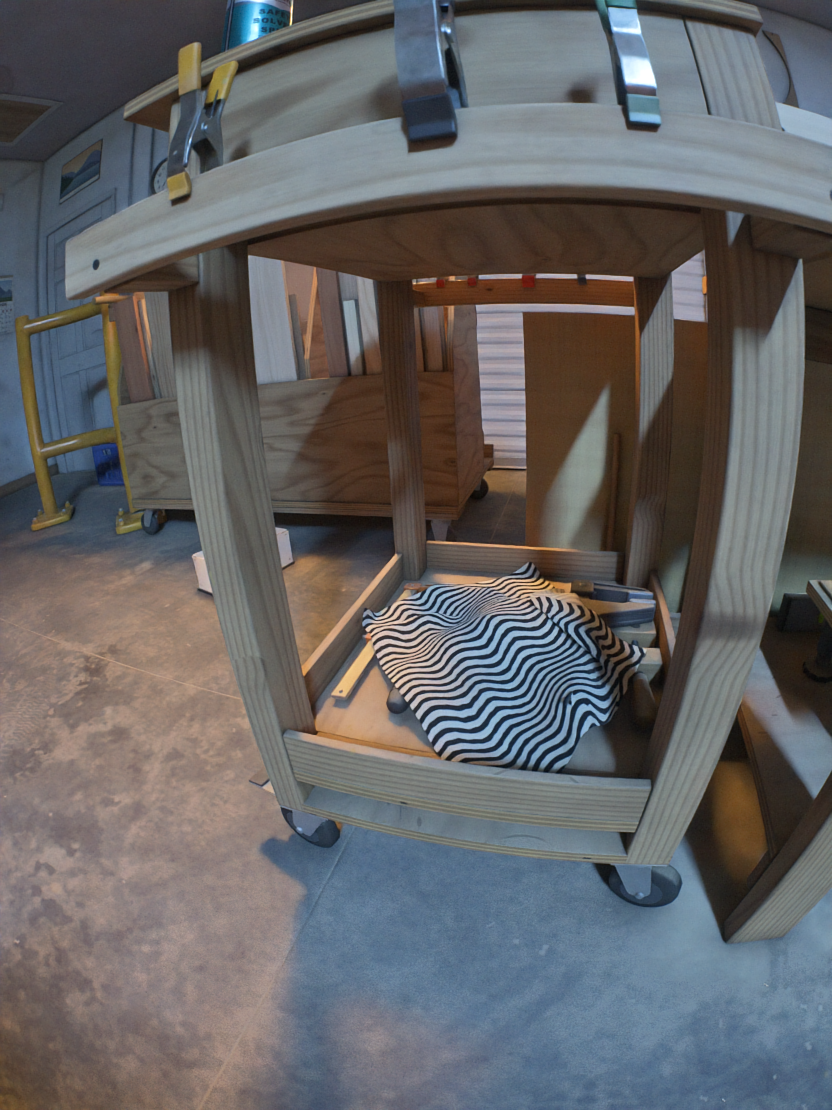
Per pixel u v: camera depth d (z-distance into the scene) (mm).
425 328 1214
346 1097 260
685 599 361
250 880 533
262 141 256
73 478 3105
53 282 2740
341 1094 263
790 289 212
